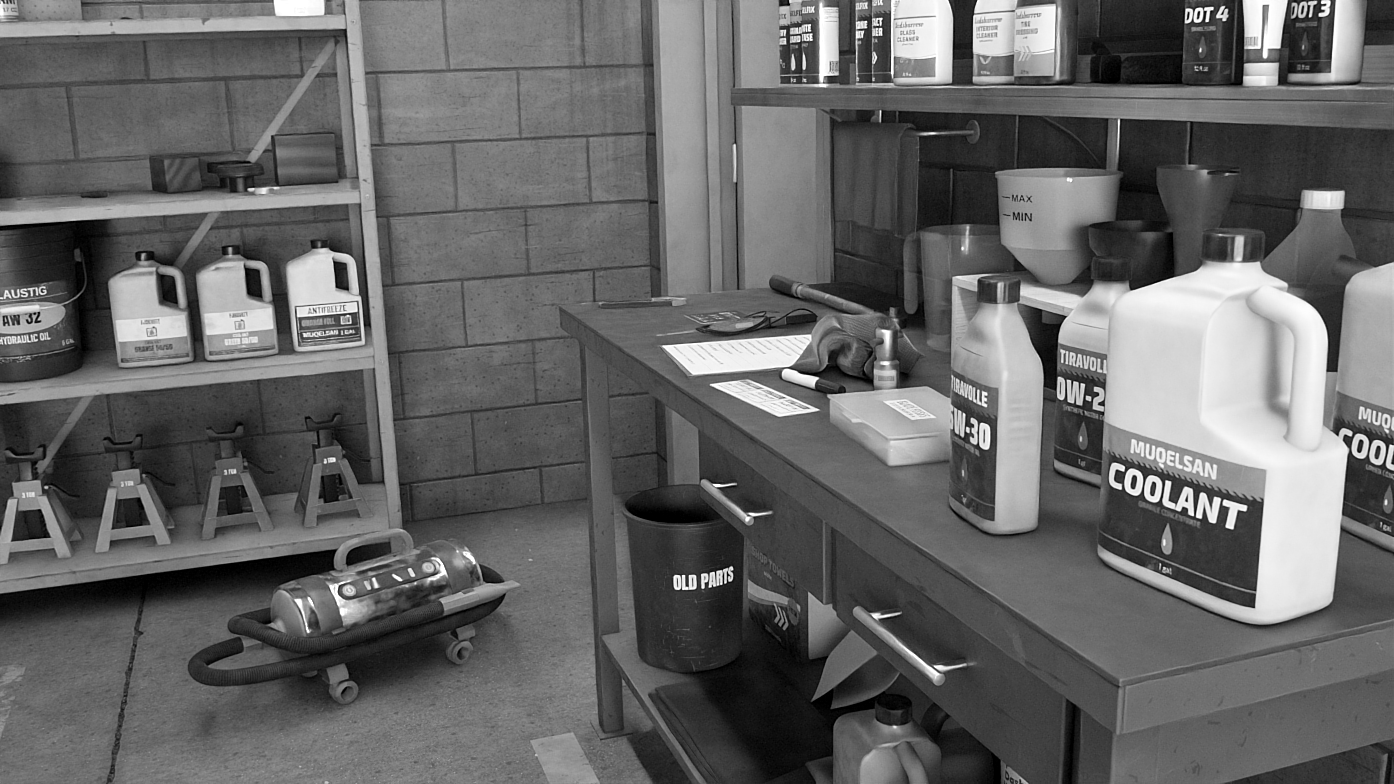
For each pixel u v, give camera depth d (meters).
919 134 2.149
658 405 4.101
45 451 3.323
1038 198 1.674
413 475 3.918
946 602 1.135
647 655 2.430
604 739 2.605
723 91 3.768
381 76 3.643
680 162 3.770
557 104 3.825
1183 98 1.298
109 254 3.503
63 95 3.383
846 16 2.573
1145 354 1.031
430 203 3.764
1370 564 1.093
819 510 1.384
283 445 3.770
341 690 2.761
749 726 2.172
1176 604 1.026
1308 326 0.942
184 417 3.660
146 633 3.171
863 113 2.548
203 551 3.331
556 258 3.923
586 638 3.085
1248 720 1.101
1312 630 0.970
